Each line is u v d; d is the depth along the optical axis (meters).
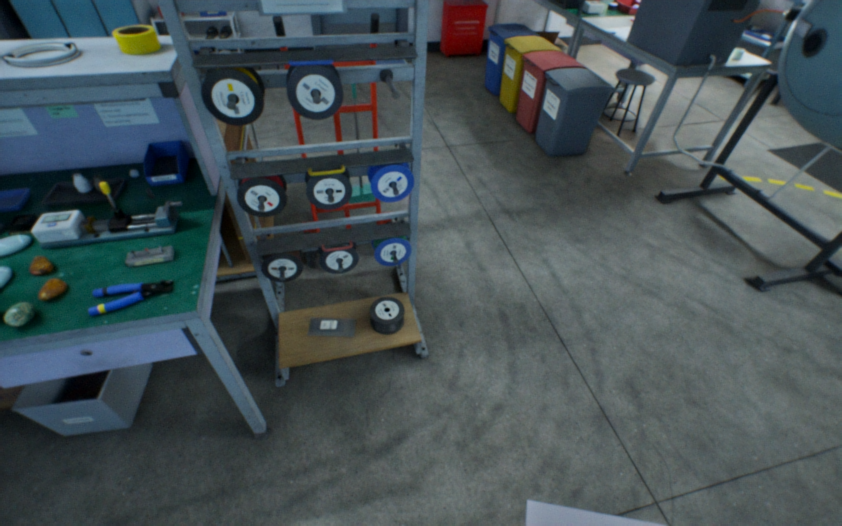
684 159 3.145
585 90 2.719
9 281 1.028
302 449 1.498
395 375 1.728
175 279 1.053
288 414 1.590
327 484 1.417
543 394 1.690
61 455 1.453
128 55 1.103
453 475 1.452
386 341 1.686
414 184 1.468
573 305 2.043
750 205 2.730
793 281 2.223
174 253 1.121
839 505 1.427
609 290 2.126
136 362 1.070
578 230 2.473
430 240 2.358
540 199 2.692
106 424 1.480
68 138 1.331
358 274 2.143
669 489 1.445
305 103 1.087
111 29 3.510
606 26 3.028
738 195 2.812
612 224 2.528
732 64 2.506
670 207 2.680
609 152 3.182
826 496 1.447
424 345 1.806
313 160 1.273
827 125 1.894
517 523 1.353
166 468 1.435
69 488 1.379
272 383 1.681
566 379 1.743
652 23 2.547
